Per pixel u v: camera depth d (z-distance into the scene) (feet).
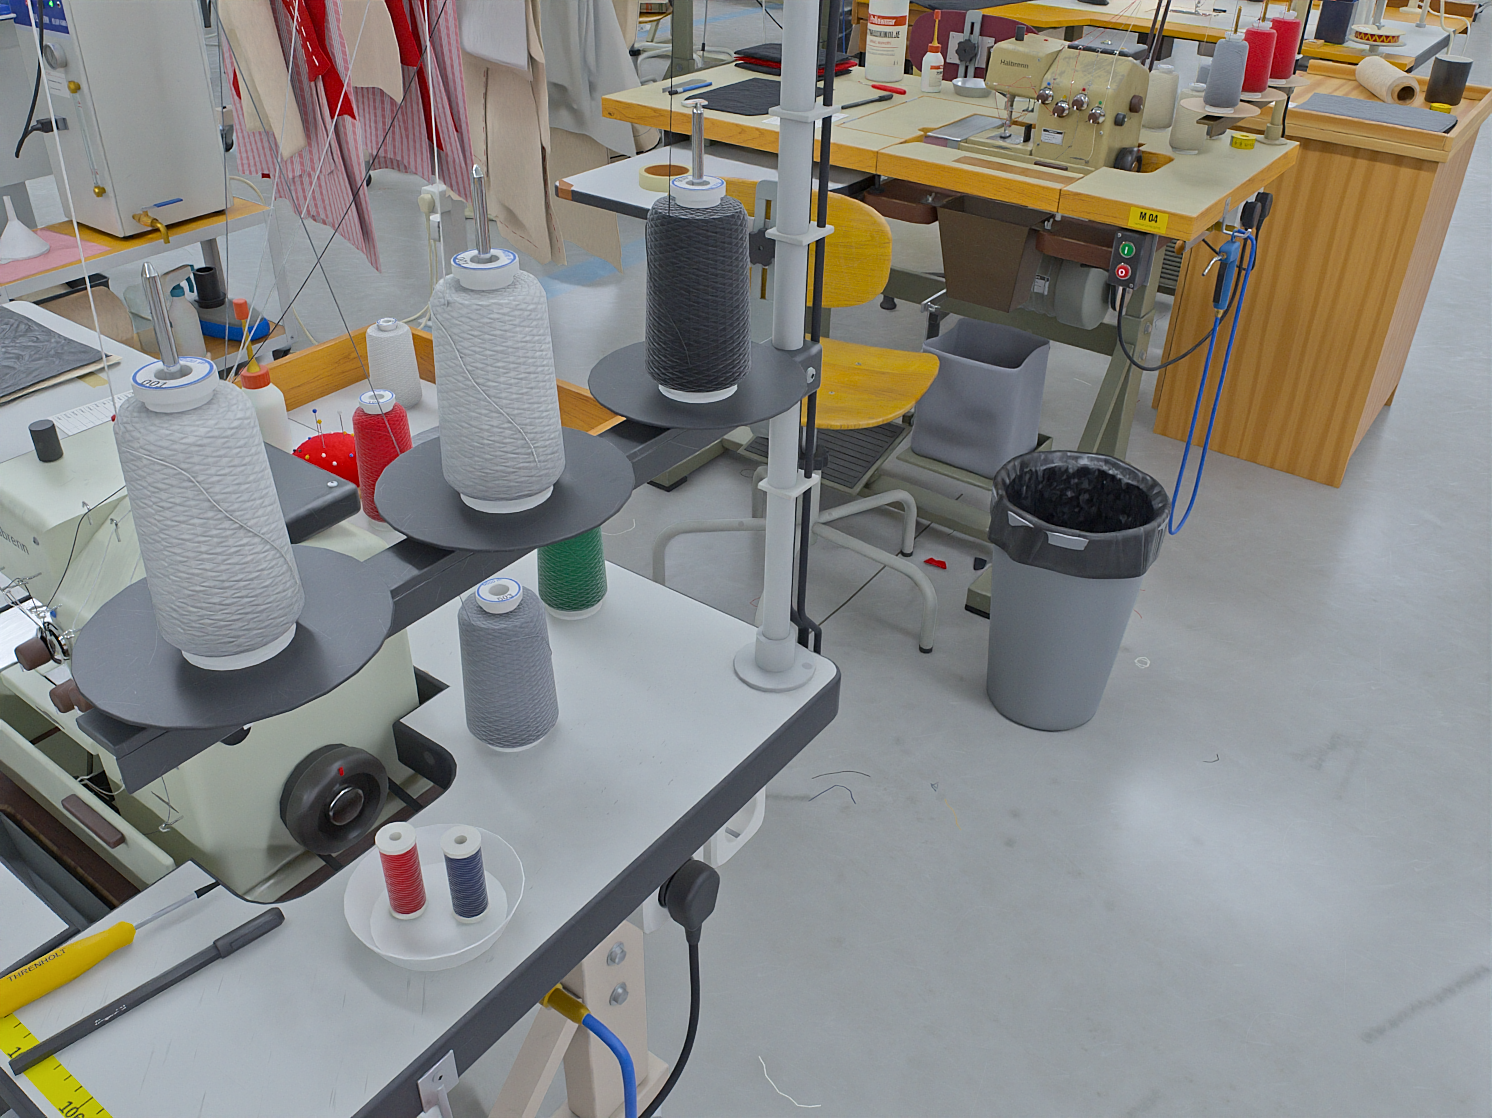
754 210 5.752
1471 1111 4.743
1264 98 6.548
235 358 9.876
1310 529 8.492
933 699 6.860
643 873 2.436
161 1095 1.954
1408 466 9.313
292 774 2.560
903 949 5.398
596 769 2.627
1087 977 5.283
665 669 2.922
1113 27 10.989
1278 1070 4.901
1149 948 5.419
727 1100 4.762
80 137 8.667
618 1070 4.091
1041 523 5.886
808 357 2.466
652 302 2.140
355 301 11.713
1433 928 5.526
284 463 2.573
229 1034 2.054
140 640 1.587
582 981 3.695
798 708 2.811
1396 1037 5.034
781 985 5.225
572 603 3.038
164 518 1.413
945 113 7.742
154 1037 2.044
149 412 1.388
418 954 2.201
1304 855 5.902
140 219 8.859
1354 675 7.107
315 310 11.508
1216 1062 4.932
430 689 2.890
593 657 2.955
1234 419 9.241
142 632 1.601
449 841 2.182
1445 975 5.303
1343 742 6.607
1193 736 6.631
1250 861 5.866
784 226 2.332
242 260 12.638
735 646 3.003
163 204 8.918
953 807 6.147
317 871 2.767
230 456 1.410
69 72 8.380
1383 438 9.705
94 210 8.997
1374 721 6.759
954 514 8.179
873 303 11.903
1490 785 6.332
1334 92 8.969
